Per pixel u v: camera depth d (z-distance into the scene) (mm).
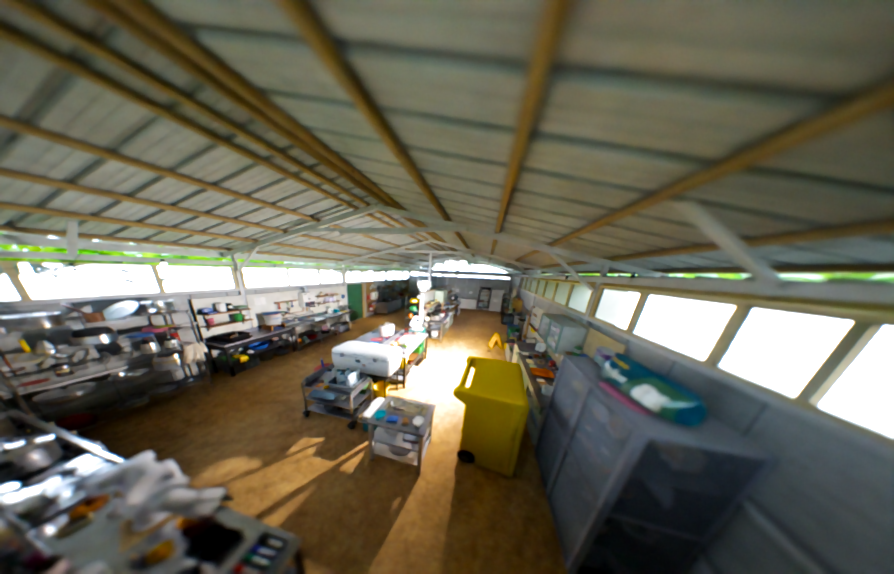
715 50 395
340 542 1375
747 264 848
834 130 431
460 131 838
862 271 976
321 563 1273
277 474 1803
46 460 1257
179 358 2733
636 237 1450
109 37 808
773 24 345
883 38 328
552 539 1439
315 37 557
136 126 1177
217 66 810
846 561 653
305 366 3765
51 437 1292
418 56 586
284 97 953
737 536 906
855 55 354
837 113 414
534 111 598
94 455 1304
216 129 1259
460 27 474
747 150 565
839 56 360
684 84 478
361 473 1844
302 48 658
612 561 1141
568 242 2105
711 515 924
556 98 582
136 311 2366
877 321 1653
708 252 1364
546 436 1889
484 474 1884
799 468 770
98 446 1418
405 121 871
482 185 1296
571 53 465
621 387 1158
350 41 605
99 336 2134
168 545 892
